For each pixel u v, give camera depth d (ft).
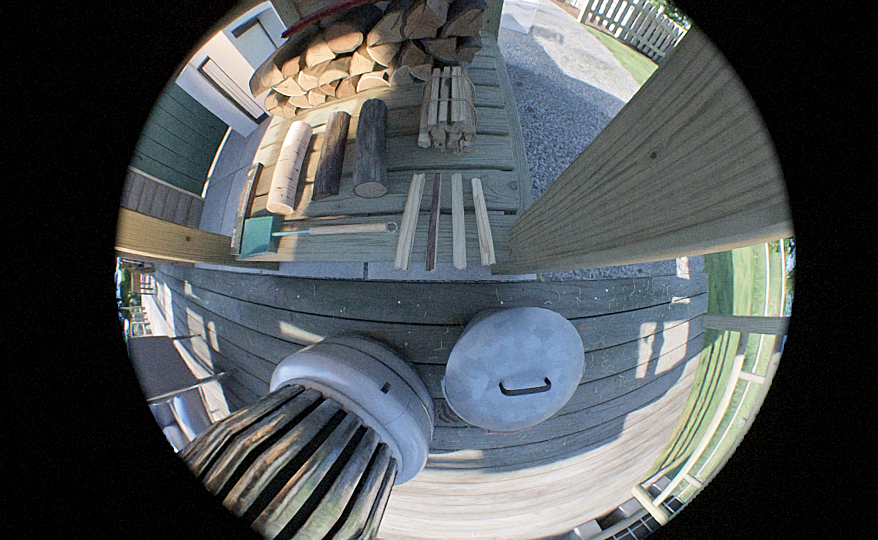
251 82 0.666
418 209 1.209
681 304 1.770
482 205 1.174
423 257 1.182
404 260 1.135
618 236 0.308
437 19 0.676
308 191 1.243
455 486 1.556
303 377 0.999
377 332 1.808
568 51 2.327
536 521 1.311
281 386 0.894
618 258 0.346
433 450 1.648
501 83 1.414
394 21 0.654
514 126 1.351
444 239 1.192
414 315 1.822
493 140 1.264
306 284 1.858
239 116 1.617
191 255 0.662
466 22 0.713
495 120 1.285
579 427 1.642
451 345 1.792
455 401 0.950
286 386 0.885
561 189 0.530
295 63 0.751
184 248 0.579
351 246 1.194
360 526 0.233
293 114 1.314
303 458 0.431
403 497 1.507
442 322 1.813
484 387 0.917
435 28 0.757
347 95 1.321
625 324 1.777
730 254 1.813
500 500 1.487
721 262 1.803
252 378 1.711
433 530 1.327
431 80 1.035
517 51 2.261
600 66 2.297
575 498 1.386
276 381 0.995
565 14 2.852
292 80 0.914
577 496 1.394
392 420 0.987
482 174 1.235
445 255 1.182
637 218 0.253
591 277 1.843
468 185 1.227
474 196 1.187
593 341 1.769
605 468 1.477
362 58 0.952
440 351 1.786
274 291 1.851
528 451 1.623
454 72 0.963
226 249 1.085
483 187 1.225
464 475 1.587
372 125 1.065
